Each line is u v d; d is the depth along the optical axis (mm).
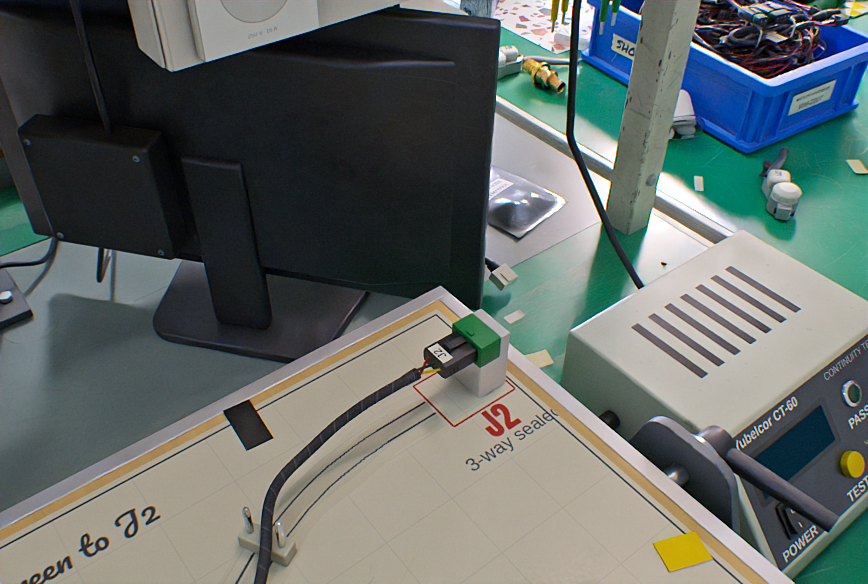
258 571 469
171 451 548
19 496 709
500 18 1423
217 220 756
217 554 493
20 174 824
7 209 1007
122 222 752
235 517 512
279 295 880
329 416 570
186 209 767
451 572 486
